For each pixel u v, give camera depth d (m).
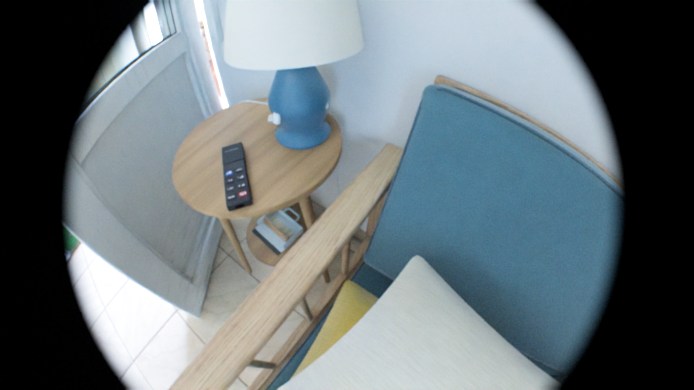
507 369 0.242
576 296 0.295
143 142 0.567
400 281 0.365
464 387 0.231
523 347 0.396
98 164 0.402
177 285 0.701
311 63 0.314
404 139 0.592
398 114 0.552
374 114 0.593
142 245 0.544
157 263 0.606
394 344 0.271
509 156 0.293
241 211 0.418
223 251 1.019
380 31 0.429
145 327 0.781
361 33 0.354
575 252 0.278
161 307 0.844
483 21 0.305
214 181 0.459
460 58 0.380
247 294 0.914
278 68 0.310
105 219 0.408
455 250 0.402
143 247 0.548
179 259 0.772
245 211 0.418
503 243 0.348
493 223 0.345
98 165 0.403
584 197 0.246
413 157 0.375
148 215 0.611
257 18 0.264
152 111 0.585
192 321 0.828
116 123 0.445
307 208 0.582
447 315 0.291
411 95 0.498
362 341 0.293
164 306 0.848
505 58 0.327
